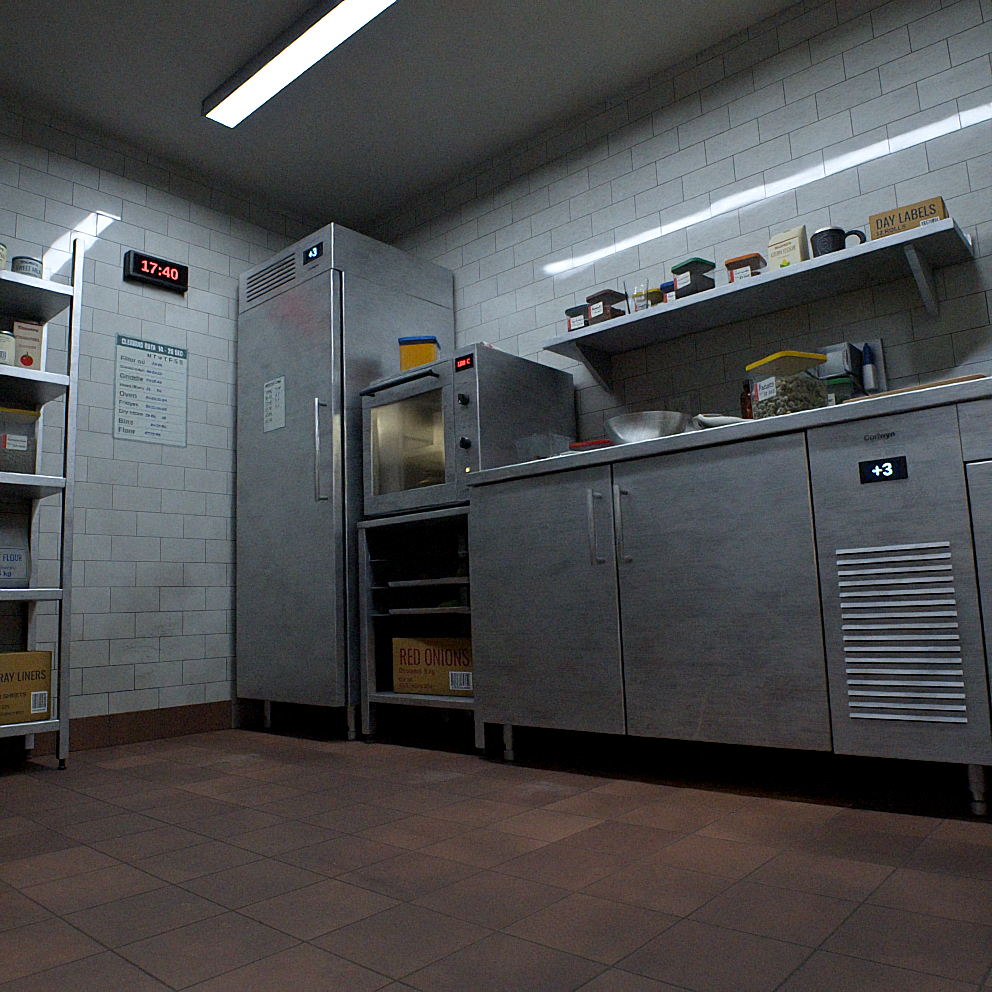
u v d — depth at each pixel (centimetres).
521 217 338.6
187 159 343.1
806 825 163.0
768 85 267.9
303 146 337.8
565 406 304.0
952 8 229.9
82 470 301.8
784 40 265.0
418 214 383.0
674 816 175.0
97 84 290.0
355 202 387.4
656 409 287.1
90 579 299.4
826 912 117.5
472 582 257.9
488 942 112.7
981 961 98.4
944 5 231.5
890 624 170.0
